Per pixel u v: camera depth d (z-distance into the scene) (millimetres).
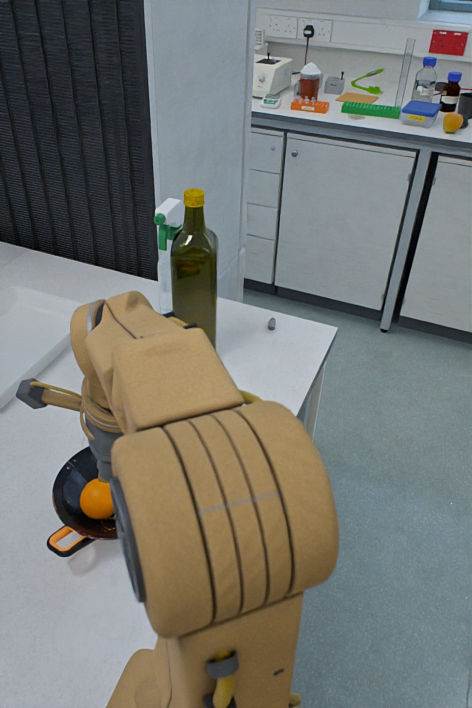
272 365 1028
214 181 1442
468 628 1574
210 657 217
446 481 1976
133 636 644
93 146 1190
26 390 496
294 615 224
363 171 2295
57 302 1114
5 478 815
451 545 1778
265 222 2602
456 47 2487
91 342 333
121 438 210
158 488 185
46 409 927
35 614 661
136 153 1118
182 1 1080
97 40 1056
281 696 261
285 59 2512
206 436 202
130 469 190
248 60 1447
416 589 1660
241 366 1023
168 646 254
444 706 1419
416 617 1595
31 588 686
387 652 1518
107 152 1146
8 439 874
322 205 2446
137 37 986
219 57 1287
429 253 2376
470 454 2076
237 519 186
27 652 628
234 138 1491
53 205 1325
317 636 1548
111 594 683
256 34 2656
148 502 182
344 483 1959
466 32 2476
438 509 1883
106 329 353
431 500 1911
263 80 2379
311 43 2694
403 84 2678
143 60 1007
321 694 1434
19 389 502
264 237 2648
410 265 3161
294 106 2296
